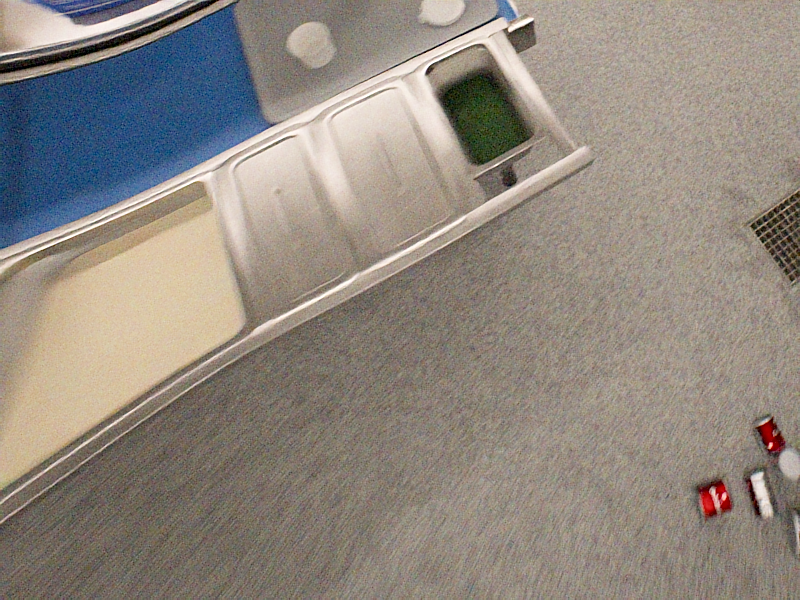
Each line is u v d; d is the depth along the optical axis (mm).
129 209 914
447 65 1115
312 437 1488
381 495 1424
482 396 1568
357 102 1040
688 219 1867
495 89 1164
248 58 1151
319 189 945
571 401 1568
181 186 937
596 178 1938
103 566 1435
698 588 1352
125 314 875
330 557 1382
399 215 931
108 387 831
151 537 1439
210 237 938
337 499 1424
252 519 1424
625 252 1806
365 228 912
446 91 1161
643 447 1499
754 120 2069
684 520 1404
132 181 1015
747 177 1950
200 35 1203
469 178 968
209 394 1547
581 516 1404
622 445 1502
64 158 1042
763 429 1470
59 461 763
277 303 843
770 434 1460
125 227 928
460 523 1395
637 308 1715
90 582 1430
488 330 1672
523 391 1580
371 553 1378
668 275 1770
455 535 1385
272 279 863
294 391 1546
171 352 844
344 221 922
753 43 2255
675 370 1618
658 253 1806
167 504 1457
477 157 1084
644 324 1690
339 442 1482
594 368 1620
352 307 1690
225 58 1171
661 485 1445
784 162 1982
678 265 1787
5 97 1115
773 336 1670
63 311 886
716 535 1393
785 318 1699
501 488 1434
